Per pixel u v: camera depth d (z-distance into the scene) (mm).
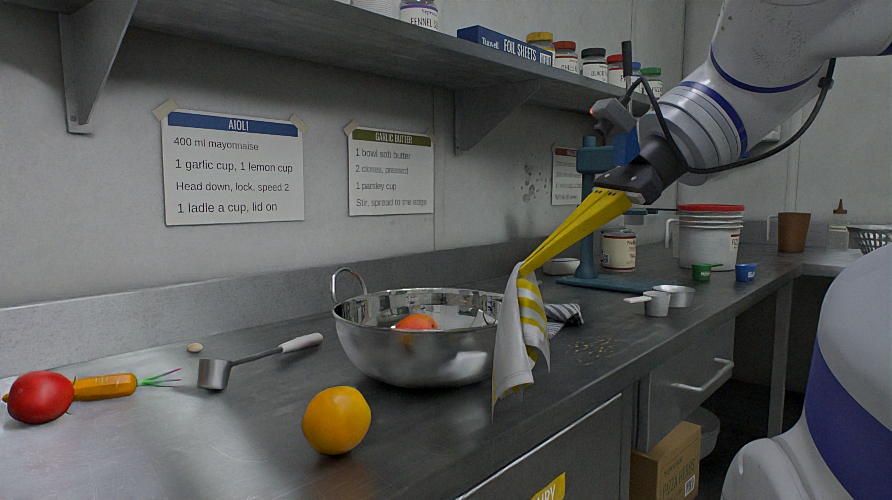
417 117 1412
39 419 626
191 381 781
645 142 575
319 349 932
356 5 1009
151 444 590
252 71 1070
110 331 895
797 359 2564
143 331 933
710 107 541
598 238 2165
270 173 1110
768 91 521
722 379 1301
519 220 1793
